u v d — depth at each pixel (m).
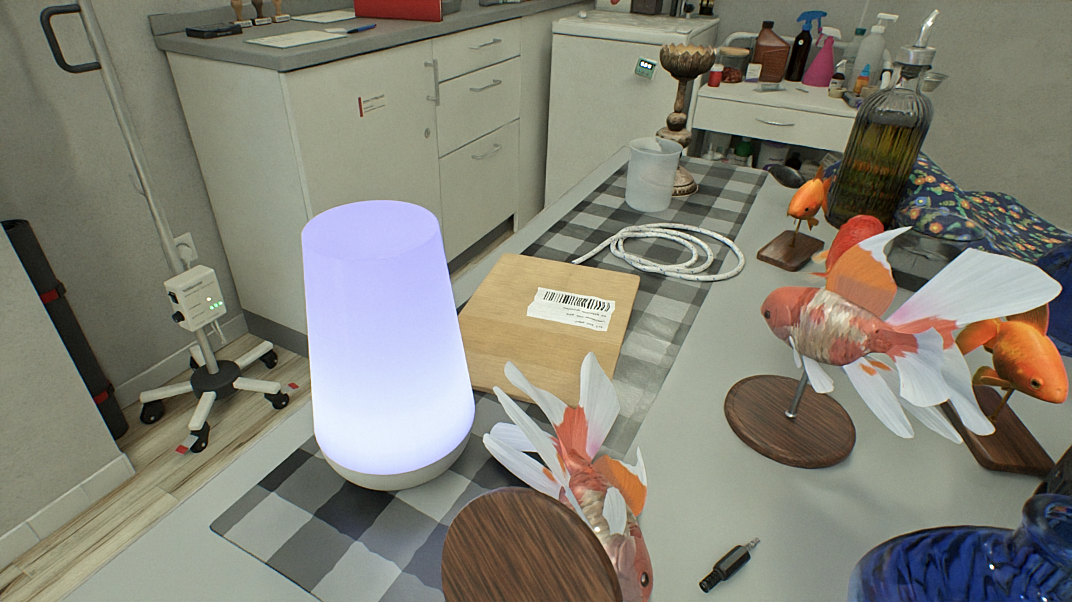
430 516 0.352
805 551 0.339
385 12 1.686
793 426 0.413
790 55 2.185
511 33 2.039
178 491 1.371
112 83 1.139
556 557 0.240
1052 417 0.438
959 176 2.240
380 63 1.511
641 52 2.064
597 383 0.392
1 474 1.154
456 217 2.060
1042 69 1.982
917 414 0.351
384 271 0.284
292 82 1.287
